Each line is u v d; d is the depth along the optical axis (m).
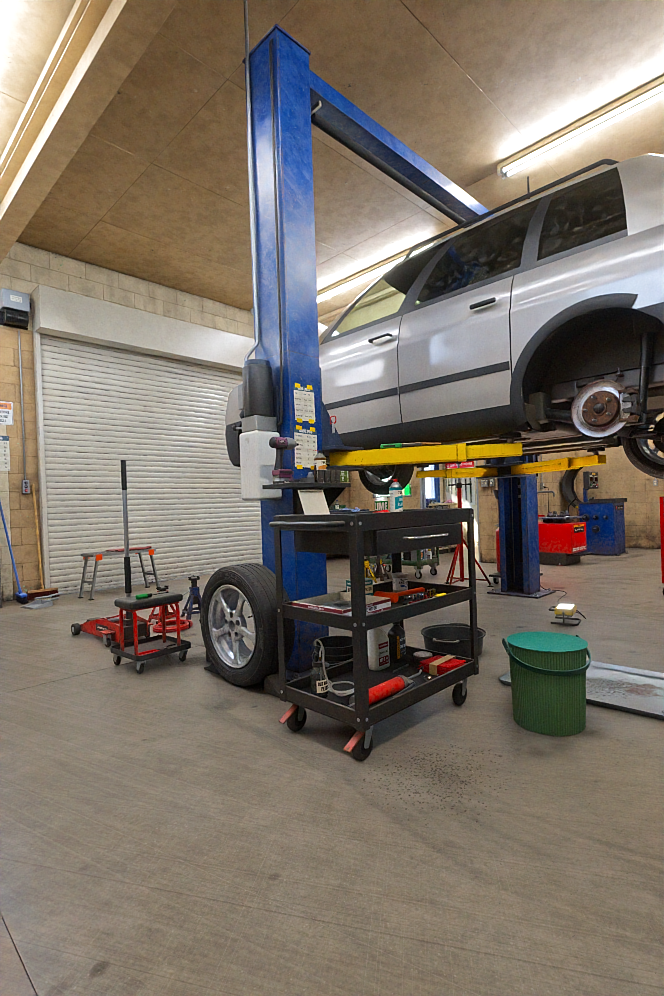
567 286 2.459
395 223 5.688
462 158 4.650
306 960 1.049
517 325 2.620
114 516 6.470
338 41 3.436
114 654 3.126
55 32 3.303
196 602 4.496
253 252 2.949
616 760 1.801
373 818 1.516
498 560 5.652
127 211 5.291
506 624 3.827
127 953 1.080
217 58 3.534
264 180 2.895
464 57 3.593
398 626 2.529
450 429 2.964
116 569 6.462
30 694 2.673
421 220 5.648
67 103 3.357
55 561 5.958
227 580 2.693
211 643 2.836
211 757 1.924
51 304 5.768
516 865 1.301
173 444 7.075
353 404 3.436
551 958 1.034
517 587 5.231
